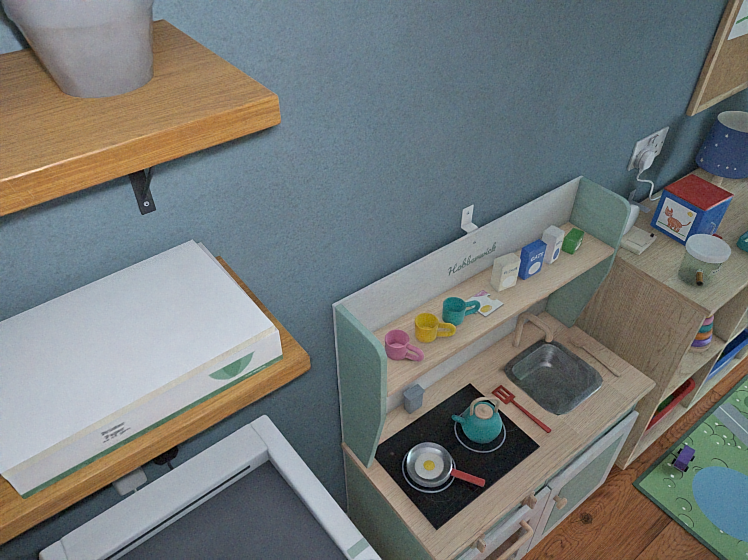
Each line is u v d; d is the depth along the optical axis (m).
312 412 1.264
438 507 1.229
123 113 0.473
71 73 0.475
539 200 1.313
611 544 1.728
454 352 1.148
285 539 0.828
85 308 0.699
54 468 0.587
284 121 0.817
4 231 0.663
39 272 0.714
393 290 1.148
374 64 0.860
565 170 1.378
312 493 0.859
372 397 1.094
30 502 0.583
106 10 0.443
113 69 0.480
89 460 0.610
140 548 0.831
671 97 1.515
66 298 0.712
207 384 0.660
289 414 1.214
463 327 1.190
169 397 0.633
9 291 0.704
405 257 1.169
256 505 0.873
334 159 0.912
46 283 0.728
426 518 1.214
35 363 0.635
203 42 0.687
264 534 0.836
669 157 1.717
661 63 1.387
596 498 1.835
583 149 1.378
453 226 1.215
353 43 0.818
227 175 0.806
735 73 1.650
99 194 0.708
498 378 1.491
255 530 0.842
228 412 0.686
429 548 1.171
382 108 0.917
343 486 1.552
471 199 1.202
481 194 1.215
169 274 0.744
